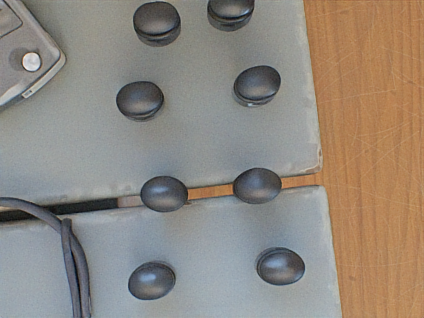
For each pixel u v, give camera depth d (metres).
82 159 0.421
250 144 0.422
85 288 0.407
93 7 0.423
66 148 0.421
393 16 0.877
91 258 0.420
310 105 0.423
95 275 0.420
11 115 0.422
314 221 0.421
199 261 0.420
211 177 0.422
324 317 0.420
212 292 0.420
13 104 0.412
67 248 0.404
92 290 0.420
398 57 0.876
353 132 0.874
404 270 0.871
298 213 0.421
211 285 0.420
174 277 0.400
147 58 0.423
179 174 0.421
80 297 0.407
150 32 0.393
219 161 0.422
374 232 0.872
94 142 0.421
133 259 0.420
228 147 0.422
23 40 0.405
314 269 0.421
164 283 0.389
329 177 0.873
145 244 0.420
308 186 0.424
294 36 0.424
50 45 0.406
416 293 0.870
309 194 0.422
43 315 0.419
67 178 0.421
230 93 0.423
